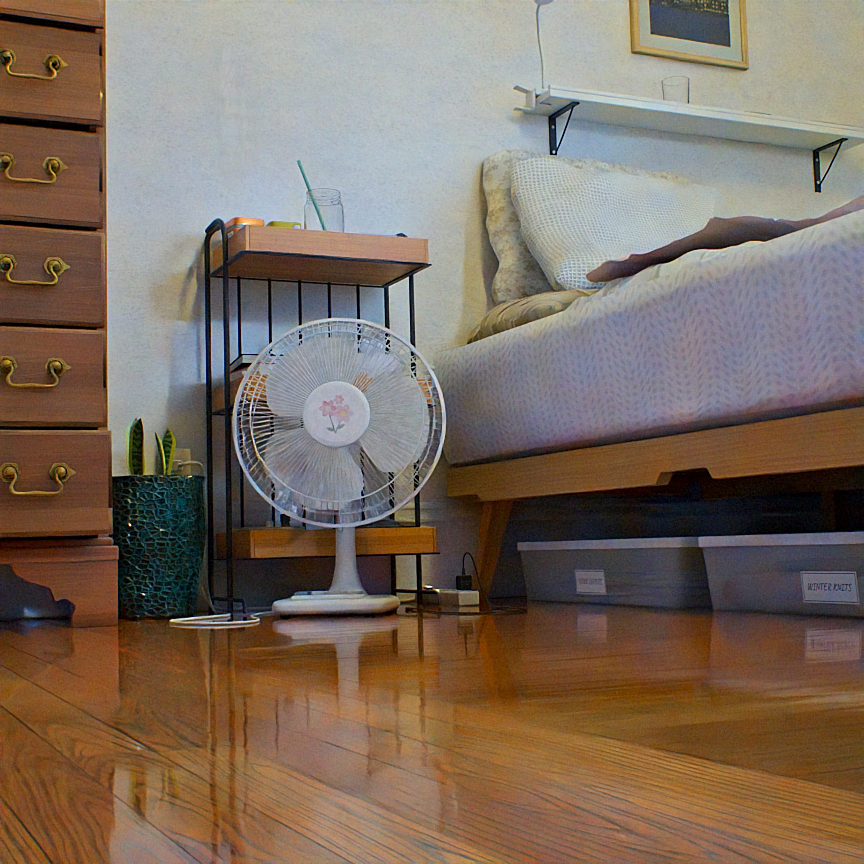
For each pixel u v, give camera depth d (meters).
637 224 3.320
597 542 2.852
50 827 0.657
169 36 3.184
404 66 3.444
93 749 0.918
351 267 3.089
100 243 2.574
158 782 0.778
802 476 3.206
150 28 3.167
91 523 2.458
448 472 3.327
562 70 3.649
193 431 3.117
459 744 0.894
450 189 3.466
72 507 2.446
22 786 0.777
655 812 0.652
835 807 0.652
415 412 2.699
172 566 2.773
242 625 2.427
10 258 2.497
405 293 3.383
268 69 3.284
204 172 3.189
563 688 1.222
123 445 3.045
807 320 2.061
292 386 2.795
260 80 3.272
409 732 0.959
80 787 0.768
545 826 0.627
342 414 2.686
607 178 3.355
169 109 3.167
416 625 2.276
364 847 0.593
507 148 3.551
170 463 2.919
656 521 3.615
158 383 3.093
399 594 3.277
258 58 3.275
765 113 3.936
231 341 3.177
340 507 2.747
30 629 2.492
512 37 3.591
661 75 3.789
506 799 0.696
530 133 3.586
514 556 3.422
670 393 2.433
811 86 4.022
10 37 2.548
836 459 2.053
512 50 3.587
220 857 0.582
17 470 2.409
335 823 0.647
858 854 0.555
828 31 4.072
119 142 3.109
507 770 0.786
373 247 3.012
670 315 2.402
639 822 0.630
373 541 2.943
